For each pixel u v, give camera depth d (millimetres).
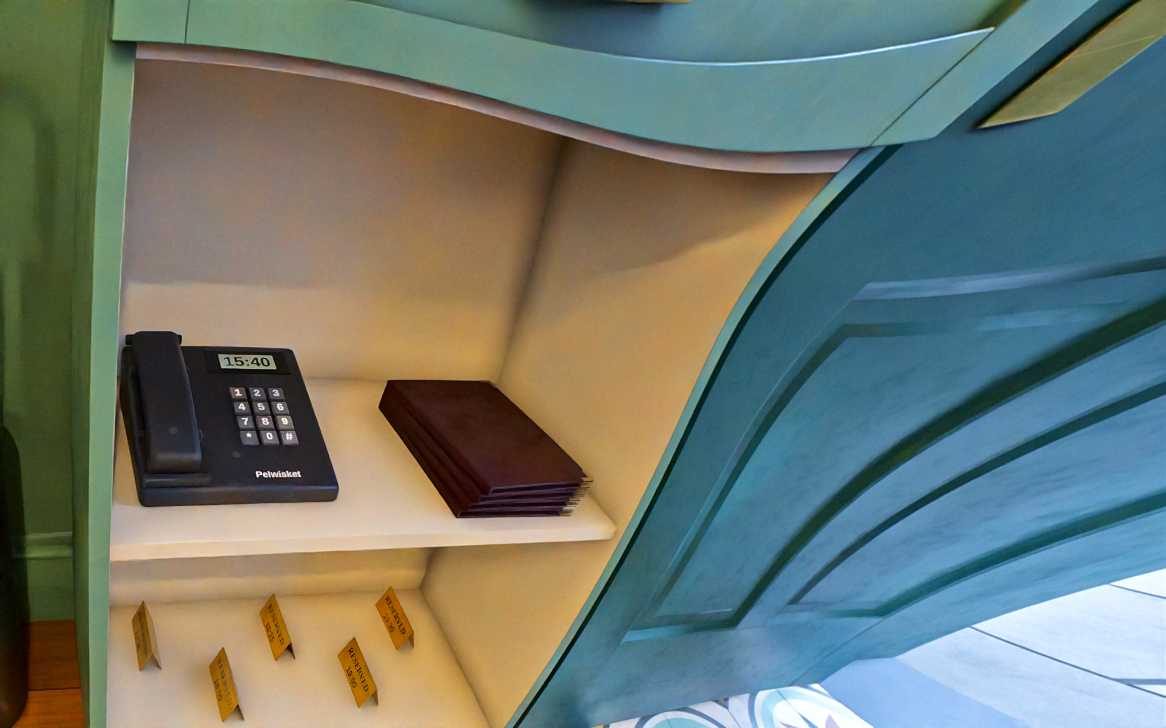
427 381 791
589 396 710
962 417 668
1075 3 365
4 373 892
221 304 780
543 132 648
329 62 332
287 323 808
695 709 1108
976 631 1351
